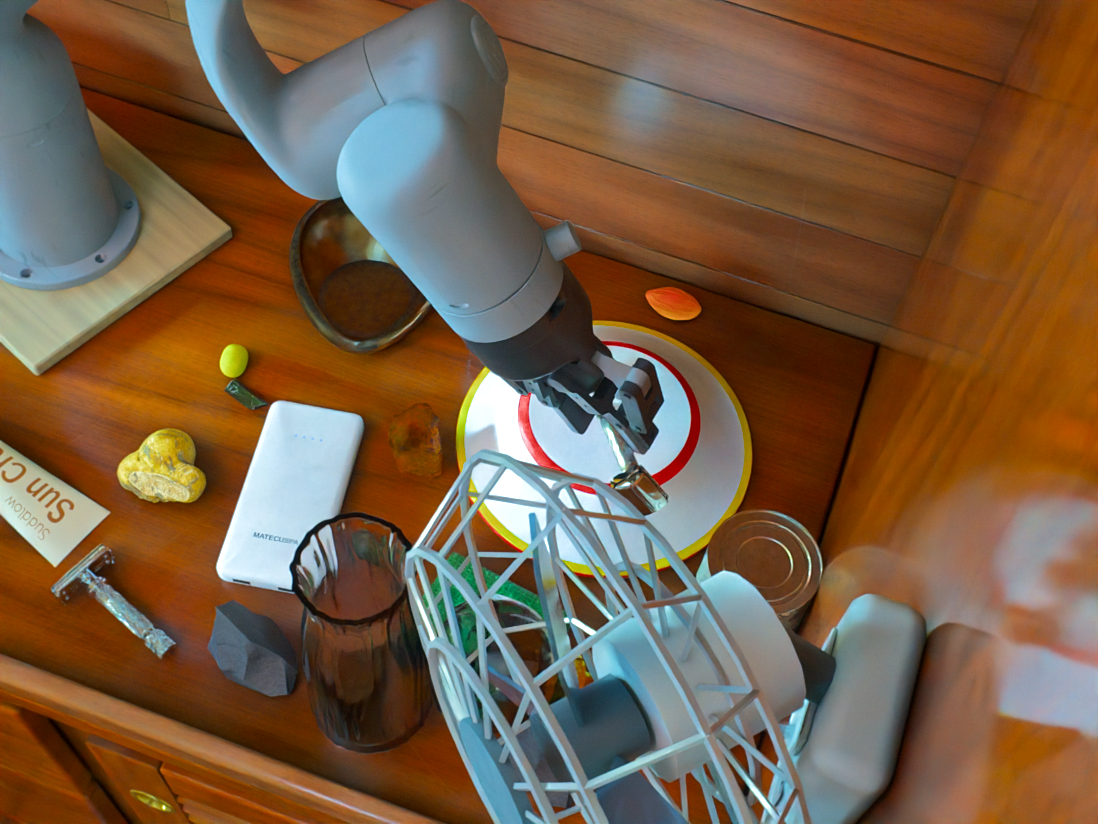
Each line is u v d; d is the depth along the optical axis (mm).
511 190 753
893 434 775
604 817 346
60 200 1012
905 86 894
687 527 997
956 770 351
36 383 1039
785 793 462
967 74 871
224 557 959
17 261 1067
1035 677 307
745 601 423
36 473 980
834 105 928
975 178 811
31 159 968
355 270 1105
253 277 1103
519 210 755
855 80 904
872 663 441
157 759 966
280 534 970
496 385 1045
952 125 907
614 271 1131
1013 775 297
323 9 1021
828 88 918
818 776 429
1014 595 353
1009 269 554
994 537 403
